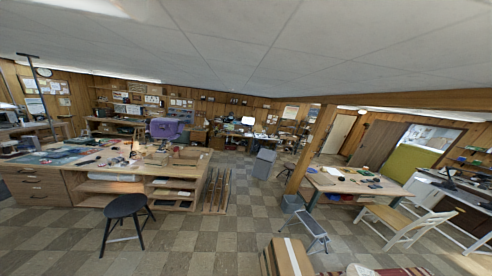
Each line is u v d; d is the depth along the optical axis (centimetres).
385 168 385.7
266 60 63.2
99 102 401.0
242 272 126.8
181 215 177.6
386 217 172.5
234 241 153.6
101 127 389.8
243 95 417.7
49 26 55.5
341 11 26.8
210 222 173.0
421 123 316.4
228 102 423.2
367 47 39.5
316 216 205.1
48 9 41.4
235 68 87.4
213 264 130.0
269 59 61.2
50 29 59.0
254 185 261.8
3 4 41.9
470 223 206.1
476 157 240.1
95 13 40.1
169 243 143.1
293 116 453.2
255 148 413.4
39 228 141.5
